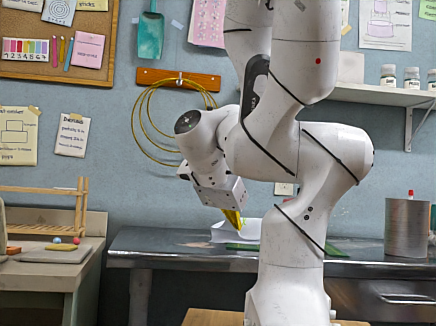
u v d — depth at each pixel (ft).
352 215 5.728
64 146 5.238
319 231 2.532
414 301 3.543
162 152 5.413
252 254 3.508
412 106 5.754
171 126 5.441
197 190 3.842
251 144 2.549
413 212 3.950
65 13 5.268
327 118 5.731
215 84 5.499
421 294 3.678
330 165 2.489
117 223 5.305
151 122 5.302
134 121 5.380
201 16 5.436
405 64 5.915
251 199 5.548
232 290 5.470
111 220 5.296
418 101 5.503
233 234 4.267
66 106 5.273
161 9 5.479
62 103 5.268
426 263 3.649
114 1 5.349
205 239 4.323
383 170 5.813
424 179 5.890
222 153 3.548
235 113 3.383
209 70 5.535
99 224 5.211
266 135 2.506
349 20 5.826
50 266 3.290
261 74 2.947
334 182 2.504
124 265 3.283
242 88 3.010
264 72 2.946
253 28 2.880
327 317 2.375
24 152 5.175
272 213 2.590
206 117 3.325
